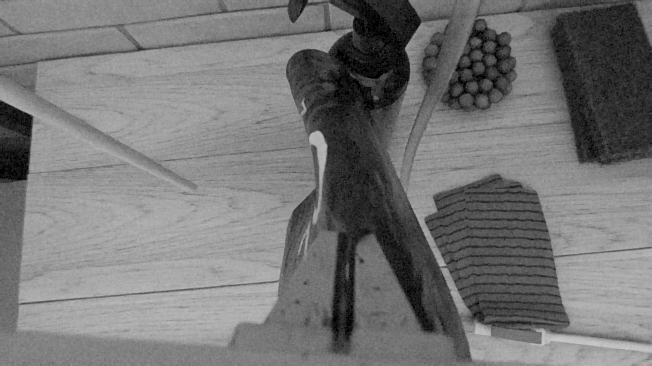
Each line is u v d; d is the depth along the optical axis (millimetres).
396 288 105
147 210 506
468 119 515
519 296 456
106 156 524
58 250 500
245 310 476
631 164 494
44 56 556
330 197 142
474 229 475
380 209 140
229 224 498
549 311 440
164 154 521
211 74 543
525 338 425
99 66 552
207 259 490
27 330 481
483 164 502
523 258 466
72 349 65
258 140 520
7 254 741
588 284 467
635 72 468
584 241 477
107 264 494
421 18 549
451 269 475
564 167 497
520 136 507
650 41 528
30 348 65
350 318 103
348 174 144
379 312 96
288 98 531
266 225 496
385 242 132
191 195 508
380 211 139
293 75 260
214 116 530
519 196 474
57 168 523
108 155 524
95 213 508
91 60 555
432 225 487
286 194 504
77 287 490
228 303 478
